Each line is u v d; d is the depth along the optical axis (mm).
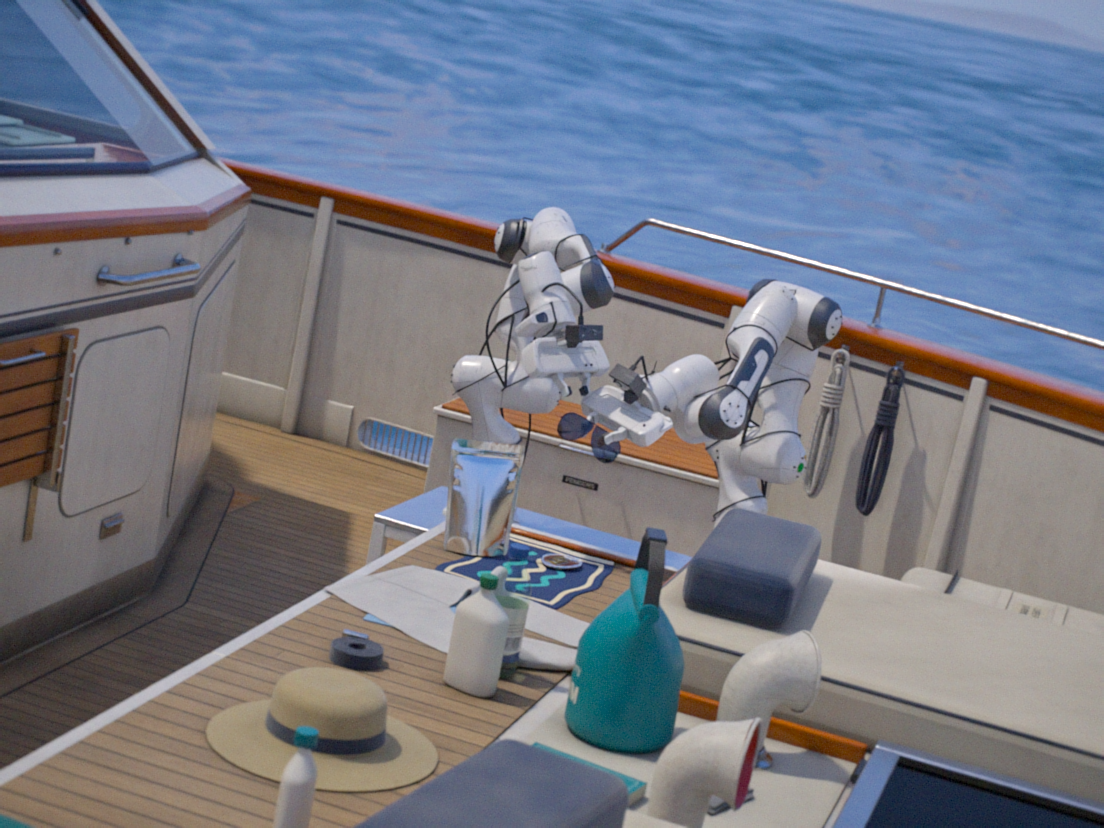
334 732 3069
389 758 3125
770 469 4613
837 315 4566
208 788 2936
